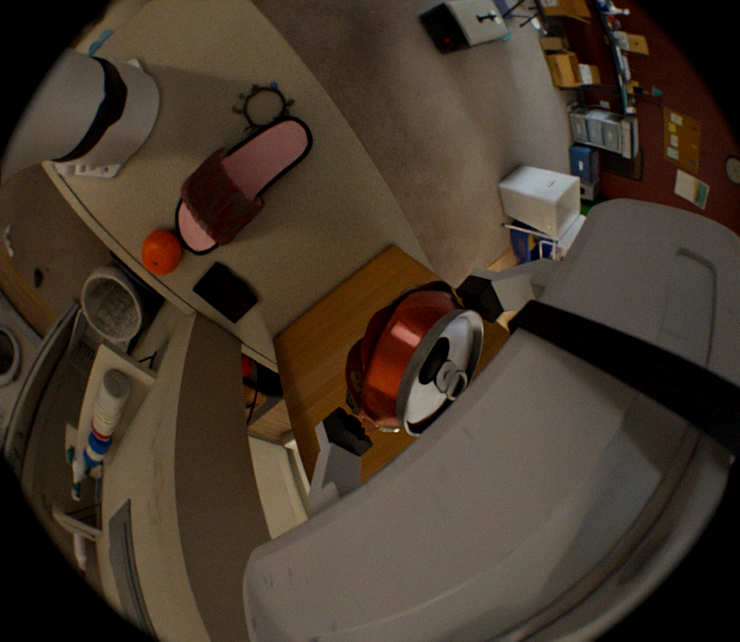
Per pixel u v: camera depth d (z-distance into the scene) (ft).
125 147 0.531
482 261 6.679
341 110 3.270
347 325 1.275
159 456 0.581
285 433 6.996
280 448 7.101
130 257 0.854
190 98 0.636
